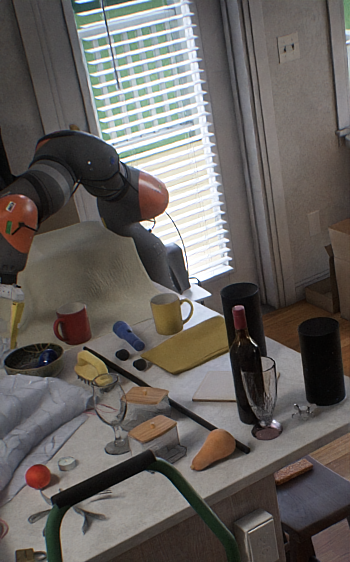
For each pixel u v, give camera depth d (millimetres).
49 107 4254
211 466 2458
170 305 3042
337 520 2730
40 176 3010
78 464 2532
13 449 2543
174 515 2314
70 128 4472
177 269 3767
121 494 2401
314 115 5088
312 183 5212
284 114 4979
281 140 5015
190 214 4907
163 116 4655
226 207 5076
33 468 2445
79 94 4458
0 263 2913
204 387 2774
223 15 4738
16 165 4265
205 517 1988
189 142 4773
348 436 4217
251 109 4858
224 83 4865
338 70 5069
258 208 5116
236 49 4774
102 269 3345
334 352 2567
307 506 2770
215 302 5226
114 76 4511
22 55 4145
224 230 5072
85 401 2728
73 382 2900
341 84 5106
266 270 5270
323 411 2616
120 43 4452
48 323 3242
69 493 1865
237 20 4688
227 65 4846
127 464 1923
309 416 2568
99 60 4432
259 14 4708
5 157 3982
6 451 2527
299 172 5141
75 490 1871
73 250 3325
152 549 2324
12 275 2949
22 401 2647
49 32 4303
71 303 3118
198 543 2401
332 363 2576
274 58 4848
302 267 5344
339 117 5162
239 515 2452
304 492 2832
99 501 2387
